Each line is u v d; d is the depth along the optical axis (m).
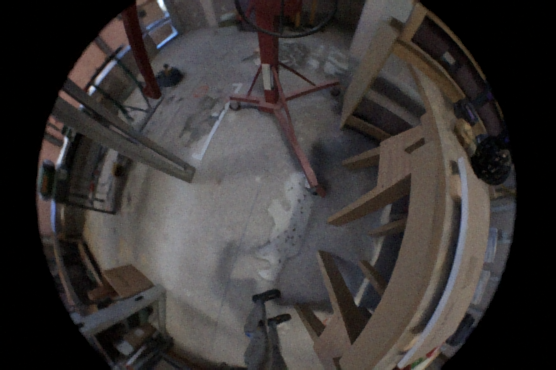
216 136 1.035
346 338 0.247
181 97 1.133
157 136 1.063
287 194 0.957
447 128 0.148
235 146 1.017
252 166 0.991
